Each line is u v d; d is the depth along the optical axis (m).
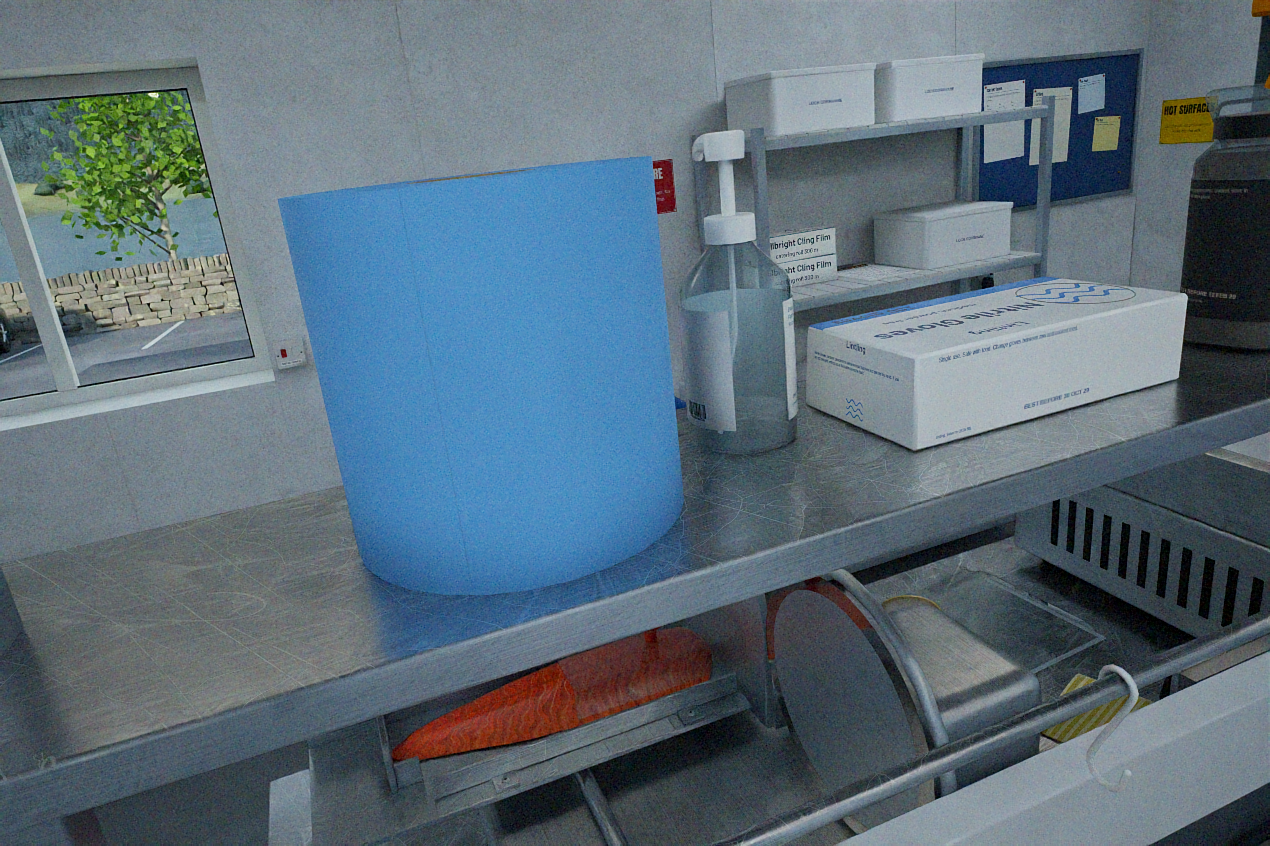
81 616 0.425
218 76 2.342
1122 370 0.564
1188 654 0.626
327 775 1.056
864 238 3.278
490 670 0.374
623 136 2.816
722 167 0.514
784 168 3.071
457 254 0.352
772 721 1.089
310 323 0.403
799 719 0.988
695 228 2.999
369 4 2.436
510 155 2.694
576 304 0.374
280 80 2.401
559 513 0.395
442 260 0.353
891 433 0.531
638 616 0.397
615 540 0.415
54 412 2.503
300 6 2.373
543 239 0.360
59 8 2.174
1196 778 0.802
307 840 1.123
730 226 0.513
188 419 2.535
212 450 2.583
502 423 0.376
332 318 0.382
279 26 2.366
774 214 3.104
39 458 2.414
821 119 2.660
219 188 2.586
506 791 0.996
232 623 0.402
